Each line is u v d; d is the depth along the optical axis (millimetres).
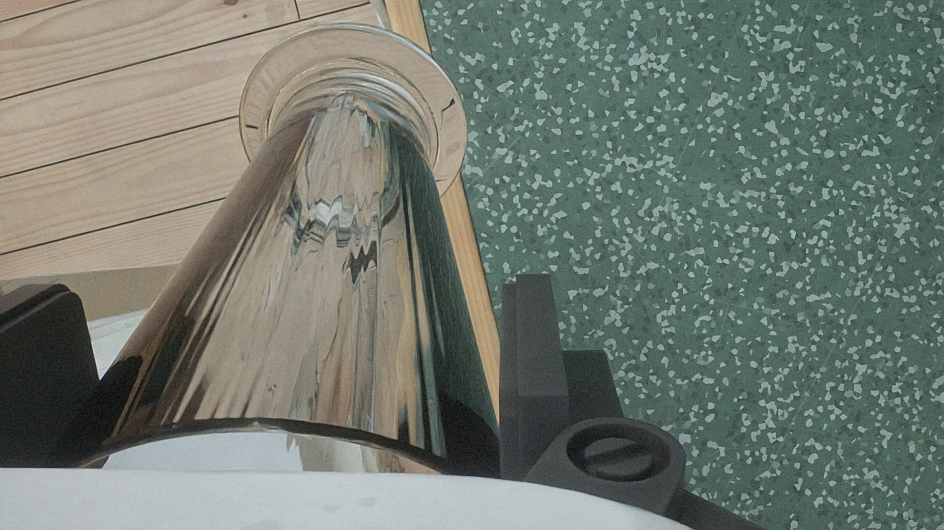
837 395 332
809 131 327
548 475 61
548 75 330
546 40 329
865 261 329
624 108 329
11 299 101
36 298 103
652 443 67
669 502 57
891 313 329
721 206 330
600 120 330
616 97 329
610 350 334
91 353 113
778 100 327
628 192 331
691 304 332
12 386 95
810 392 332
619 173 330
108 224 1263
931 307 329
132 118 1254
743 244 330
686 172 329
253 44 1242
